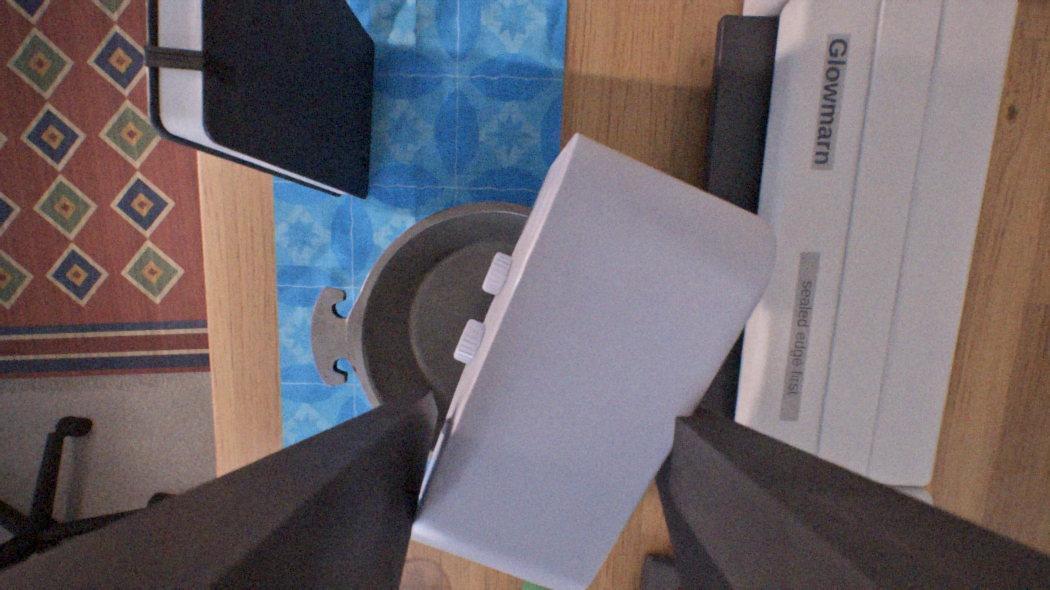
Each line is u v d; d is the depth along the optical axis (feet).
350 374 0.993
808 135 0.728
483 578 1.070
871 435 0.795
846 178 0.736
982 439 1.023
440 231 0.821
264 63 0.533
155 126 0.450
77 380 3.568
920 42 0.704
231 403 1.007
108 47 3.208
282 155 0.590
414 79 0.907
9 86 3.244
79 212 3.371
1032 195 0.947
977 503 1.046
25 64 3.223
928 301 0.762
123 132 3.291
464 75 0.906
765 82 0.810
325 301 0.780
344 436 0.257
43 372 3.545
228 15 0.463
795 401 0.790
